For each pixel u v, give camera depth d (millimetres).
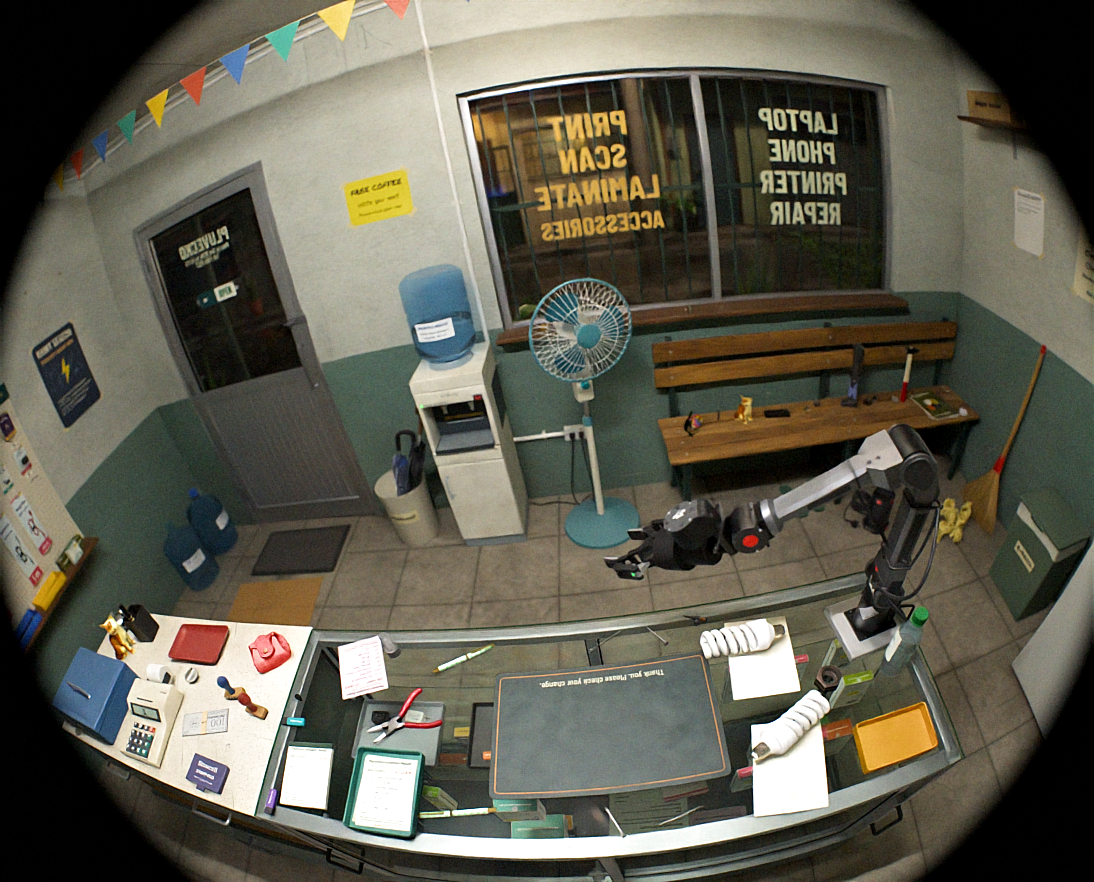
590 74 1701
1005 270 1629
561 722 809
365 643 1014
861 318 2216
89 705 730
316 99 1653
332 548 2702
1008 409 1818
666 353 2283
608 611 2112
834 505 2368
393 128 1769
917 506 631
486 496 2369
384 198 1944
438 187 1931
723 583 2120
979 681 1320
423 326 1942
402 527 2568
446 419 2287
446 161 1851
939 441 2385
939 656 1495
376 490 2530
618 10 1477
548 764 740
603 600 2167
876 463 610
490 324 2288
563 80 1719
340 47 1521
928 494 604
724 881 1051
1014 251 1517
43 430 1546
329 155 1813
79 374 1824
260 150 1756
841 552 2104
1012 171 1323
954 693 1333
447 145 1828
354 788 708
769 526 697
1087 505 1236
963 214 1826
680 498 2643
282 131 1719
